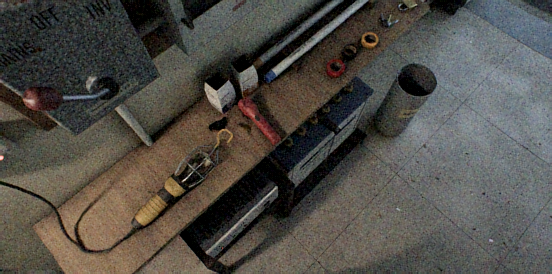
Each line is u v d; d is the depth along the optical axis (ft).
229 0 2.314
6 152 2.150
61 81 1.771
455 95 6.621
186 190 3.040
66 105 1.894
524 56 6.999
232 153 3.278
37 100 1.518
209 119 3.419
